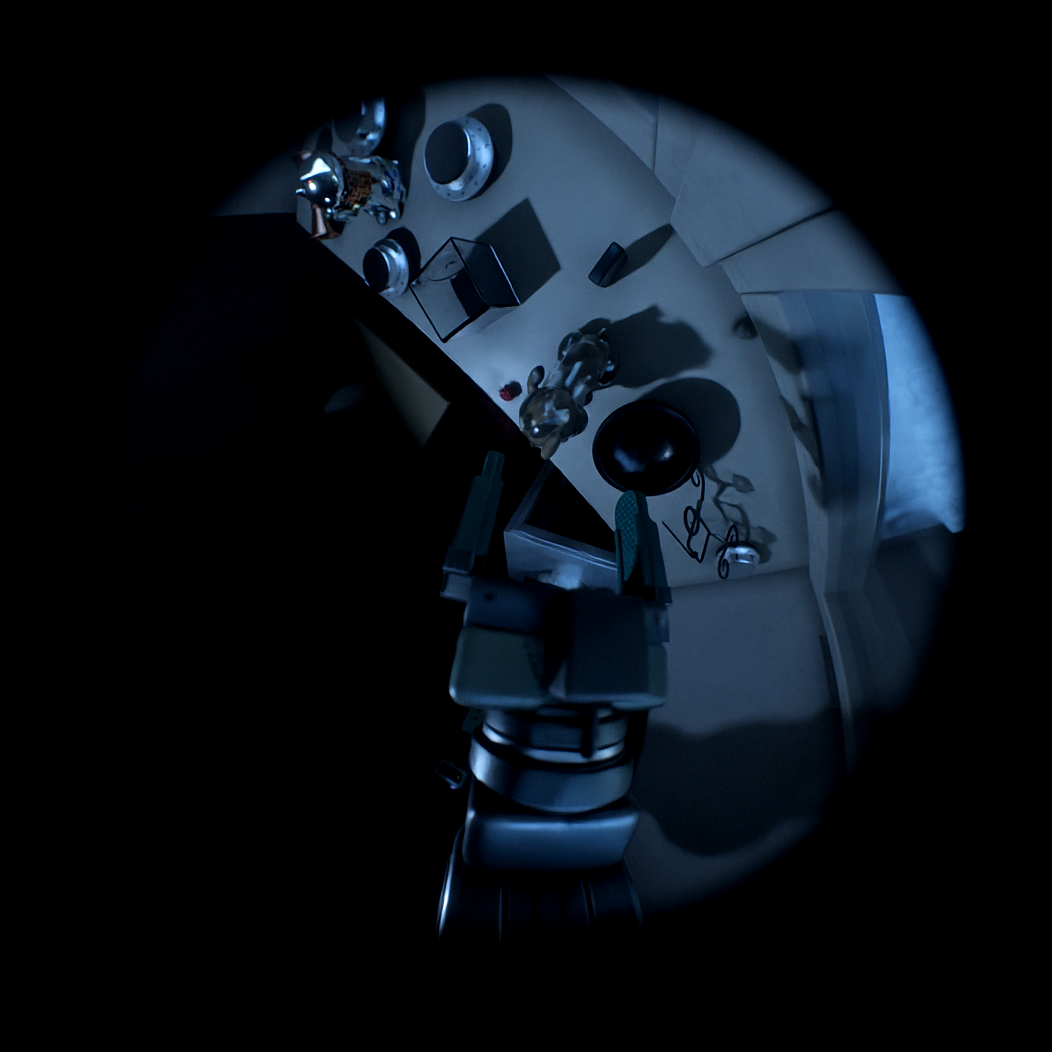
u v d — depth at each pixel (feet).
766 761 0.566
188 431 1.491
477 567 0.386
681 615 1.451
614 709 0.238
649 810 0.719
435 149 0.337
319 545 7.869
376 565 9.112
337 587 7.872
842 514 0.452
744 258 0.270
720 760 0.703
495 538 6.630
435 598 10.116
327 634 7.090
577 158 0.354
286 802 2.914
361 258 0.759
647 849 0.572
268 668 5.388
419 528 10.825
